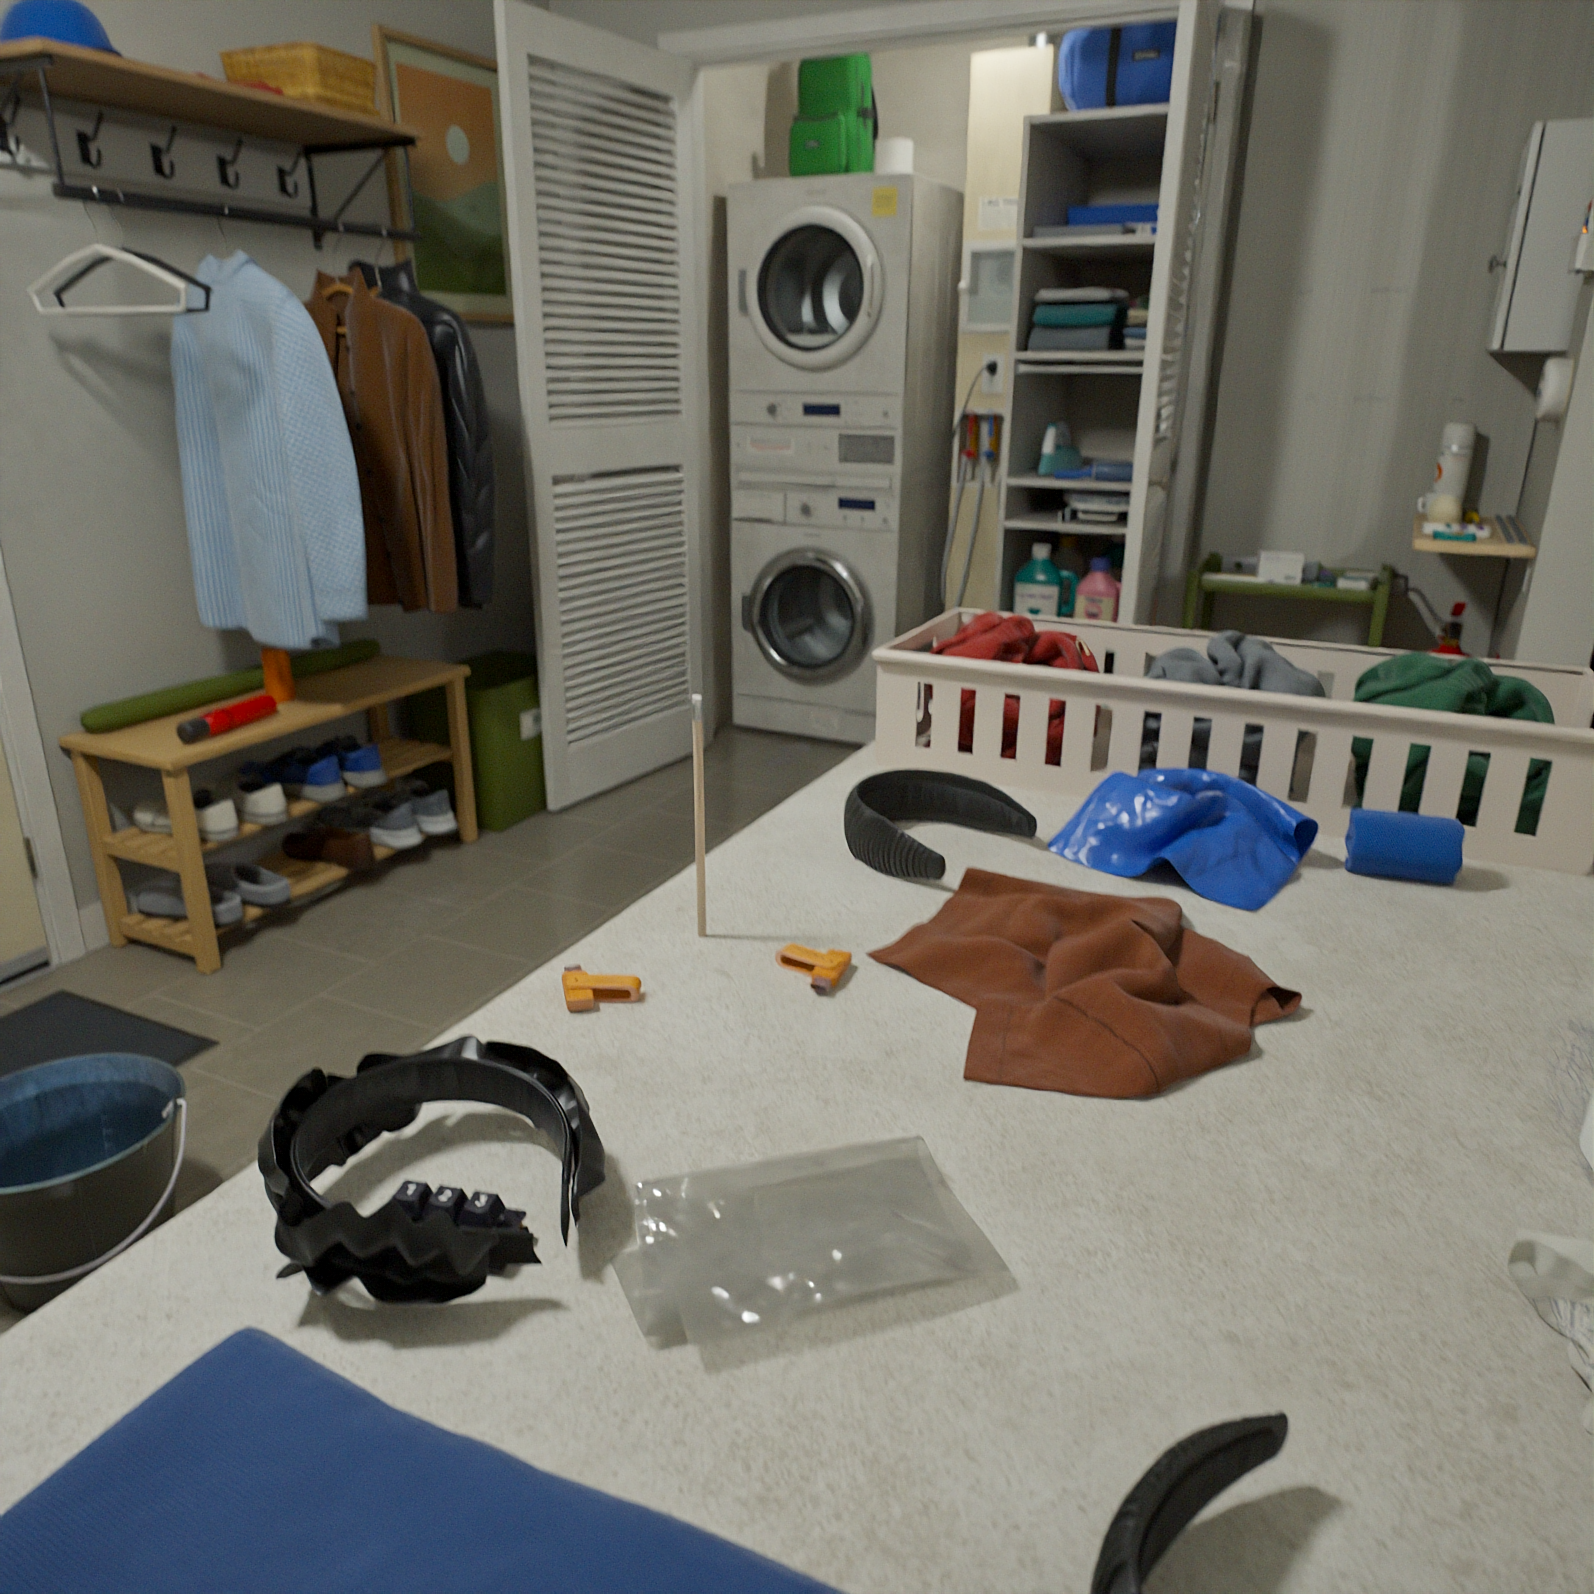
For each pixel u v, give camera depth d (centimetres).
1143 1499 41.1
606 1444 49.4
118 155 240.2
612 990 84.5
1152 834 105.2
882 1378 52.7
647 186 350.8
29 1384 52.0
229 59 251.9
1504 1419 50.9
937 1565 44.5
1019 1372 53.1
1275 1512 46.7
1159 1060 73.7
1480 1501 47.2
